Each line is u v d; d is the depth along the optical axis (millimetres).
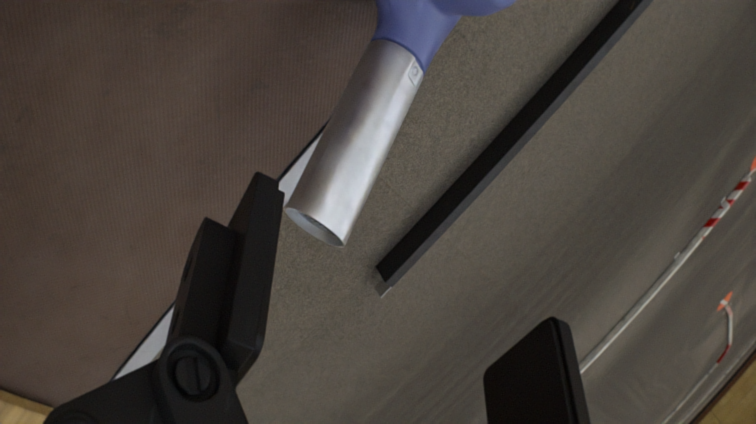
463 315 2419
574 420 130
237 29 333
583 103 1972
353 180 282
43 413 417
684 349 5685
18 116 290
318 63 376
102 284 390
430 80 1556
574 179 2239
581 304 3069
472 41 1546
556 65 1778
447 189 1865
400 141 1635
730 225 3944
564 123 1982
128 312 417
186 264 121
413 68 303
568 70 1764
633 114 2196
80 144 322
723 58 2358
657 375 5627
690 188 3002
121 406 82
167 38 314
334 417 2404
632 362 4576
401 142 1639
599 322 3427
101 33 291
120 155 341
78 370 424
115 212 362
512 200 2094
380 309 2079
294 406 2194
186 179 377
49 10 268
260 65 356
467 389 2935
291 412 2211
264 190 117
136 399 84
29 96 287
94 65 299
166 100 336
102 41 294
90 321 403
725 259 4456
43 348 393
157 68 321
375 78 294
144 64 316
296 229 1635
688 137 2608
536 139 1952
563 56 1770
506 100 1756
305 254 1714
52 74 288
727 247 4264
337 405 2352
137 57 311
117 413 81
